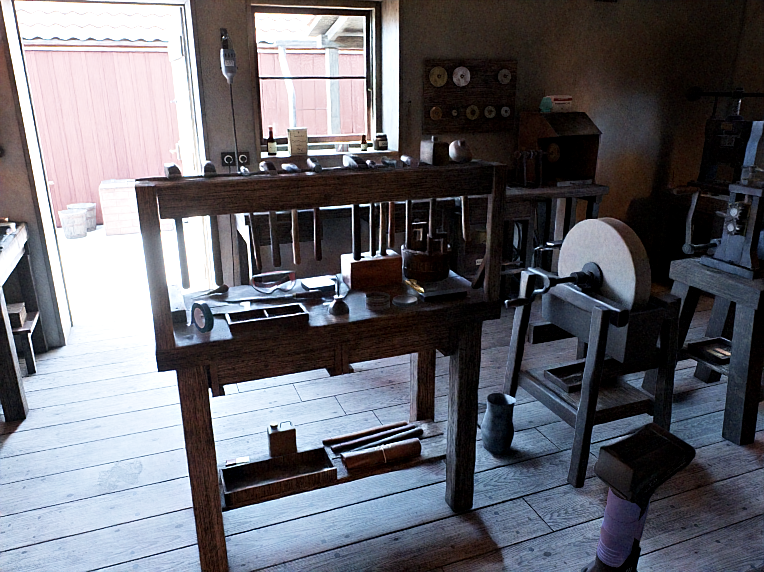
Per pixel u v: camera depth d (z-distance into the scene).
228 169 3.814
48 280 3.621
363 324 1.861
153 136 6.935
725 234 2.743
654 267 4.995
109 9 8.562
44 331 3.682
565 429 2.821
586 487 2.416
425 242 2.333
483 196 3.826
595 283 2.402
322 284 2.114
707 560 2.044
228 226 3.920
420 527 2.206
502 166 1.870
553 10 4.287
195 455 1.820
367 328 1.870
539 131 4.209
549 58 4.389
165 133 6.971
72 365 3.505
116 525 2.233
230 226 3.925
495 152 4.460
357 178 1.721
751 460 2.580
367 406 3.035
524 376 2.714
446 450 2.269
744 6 4.877
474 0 4.058
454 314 1.971
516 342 2.713
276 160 3.892
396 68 4.032
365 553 2.086
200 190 1.577
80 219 6.374
